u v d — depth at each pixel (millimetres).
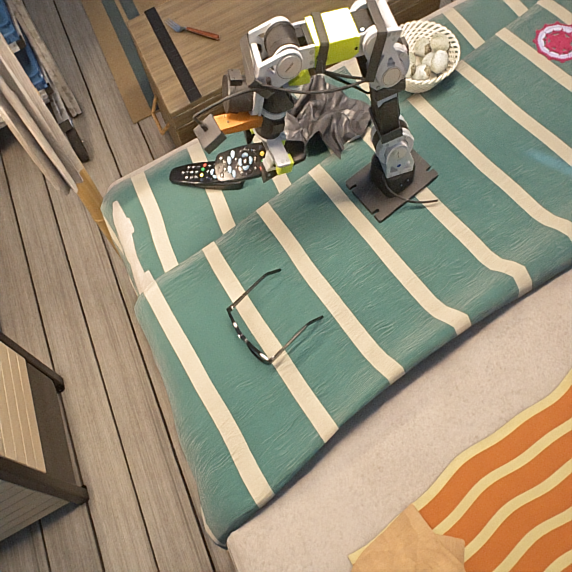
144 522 1495
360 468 943
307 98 1293
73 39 2436
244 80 863
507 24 1363
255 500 925
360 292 1085
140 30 1702
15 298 1861
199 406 1020
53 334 1780
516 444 925
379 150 1059
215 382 1035
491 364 994
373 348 1028
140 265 1187
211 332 1086
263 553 902
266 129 940
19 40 1704
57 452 1456
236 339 1074
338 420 943
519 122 1222
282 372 1032
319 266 1123
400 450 948
